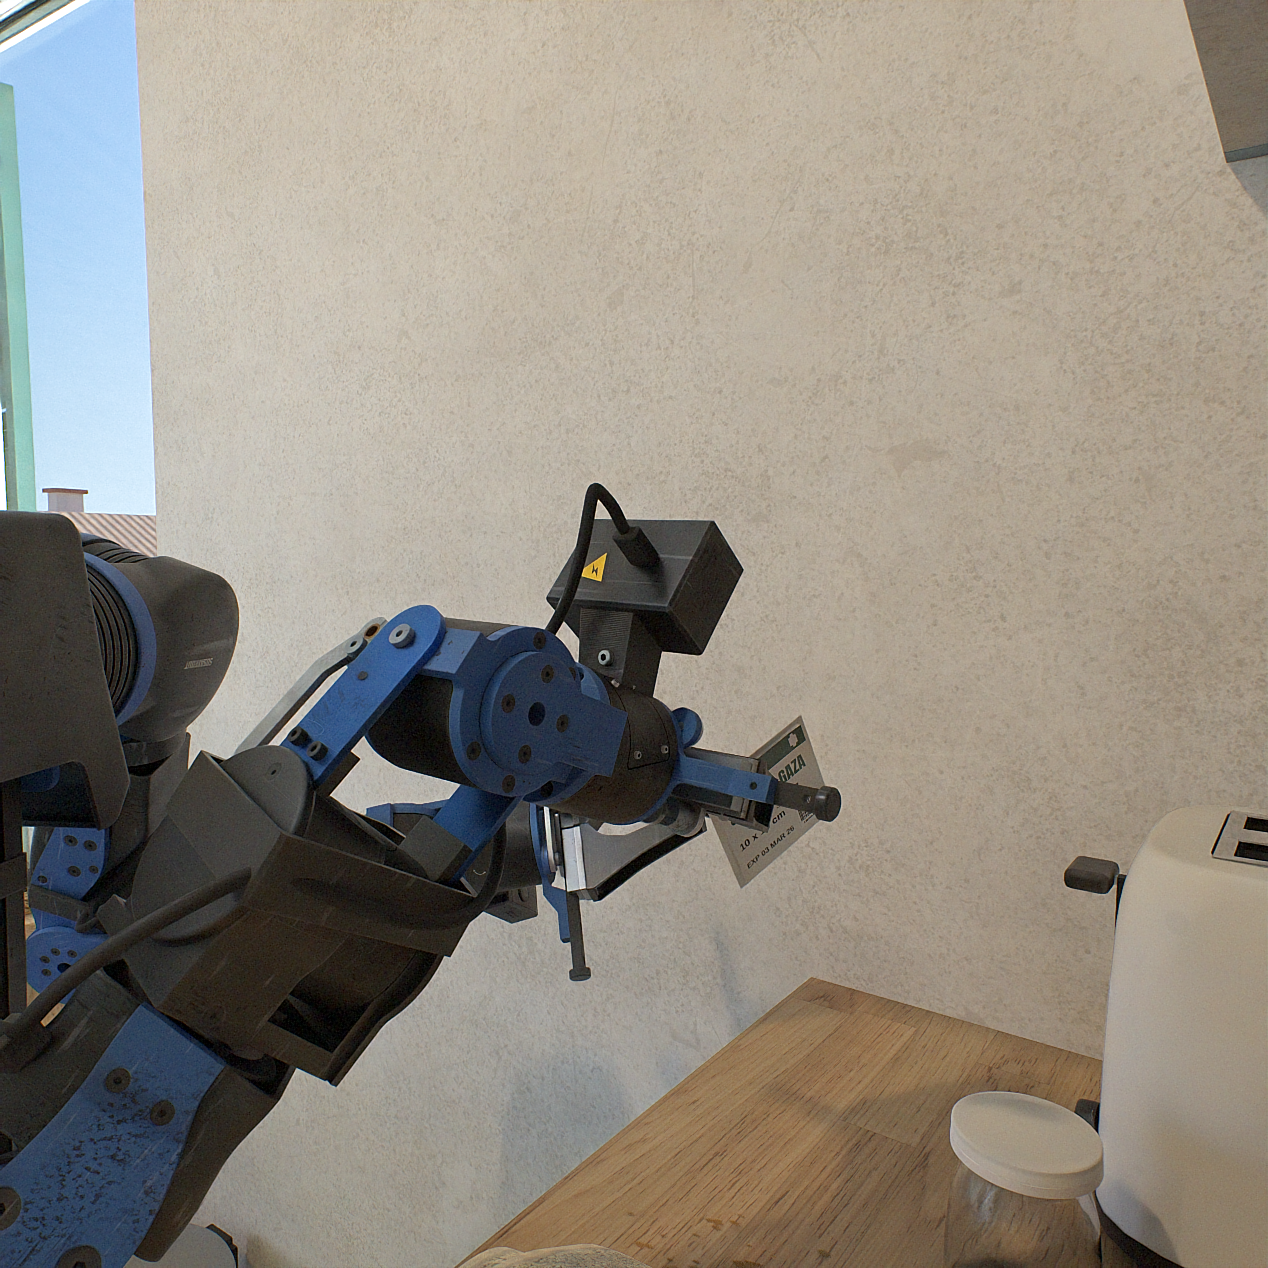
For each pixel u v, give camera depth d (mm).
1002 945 676
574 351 854
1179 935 434
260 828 269
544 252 866
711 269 771
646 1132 555
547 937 915
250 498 1136
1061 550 638
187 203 1167
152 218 1210
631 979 862
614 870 597
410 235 959
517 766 314
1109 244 612
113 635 494
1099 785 634
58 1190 255
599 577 401
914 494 690
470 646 302
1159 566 606
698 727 398
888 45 682
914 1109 582
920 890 706
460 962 984
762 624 765
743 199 752
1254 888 417
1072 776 643
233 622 604
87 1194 256
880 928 725
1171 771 610
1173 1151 437
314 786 296
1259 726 582
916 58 672
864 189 698
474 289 916
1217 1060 424
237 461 1146
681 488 800
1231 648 588
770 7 730
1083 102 616
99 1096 261
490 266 903
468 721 304
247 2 1077
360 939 301
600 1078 889
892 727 710
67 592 451
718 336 772
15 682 422
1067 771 644
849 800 733
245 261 1111
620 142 813
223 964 273
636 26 797
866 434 707
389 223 975
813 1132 557
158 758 592
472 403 927
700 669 800
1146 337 603
